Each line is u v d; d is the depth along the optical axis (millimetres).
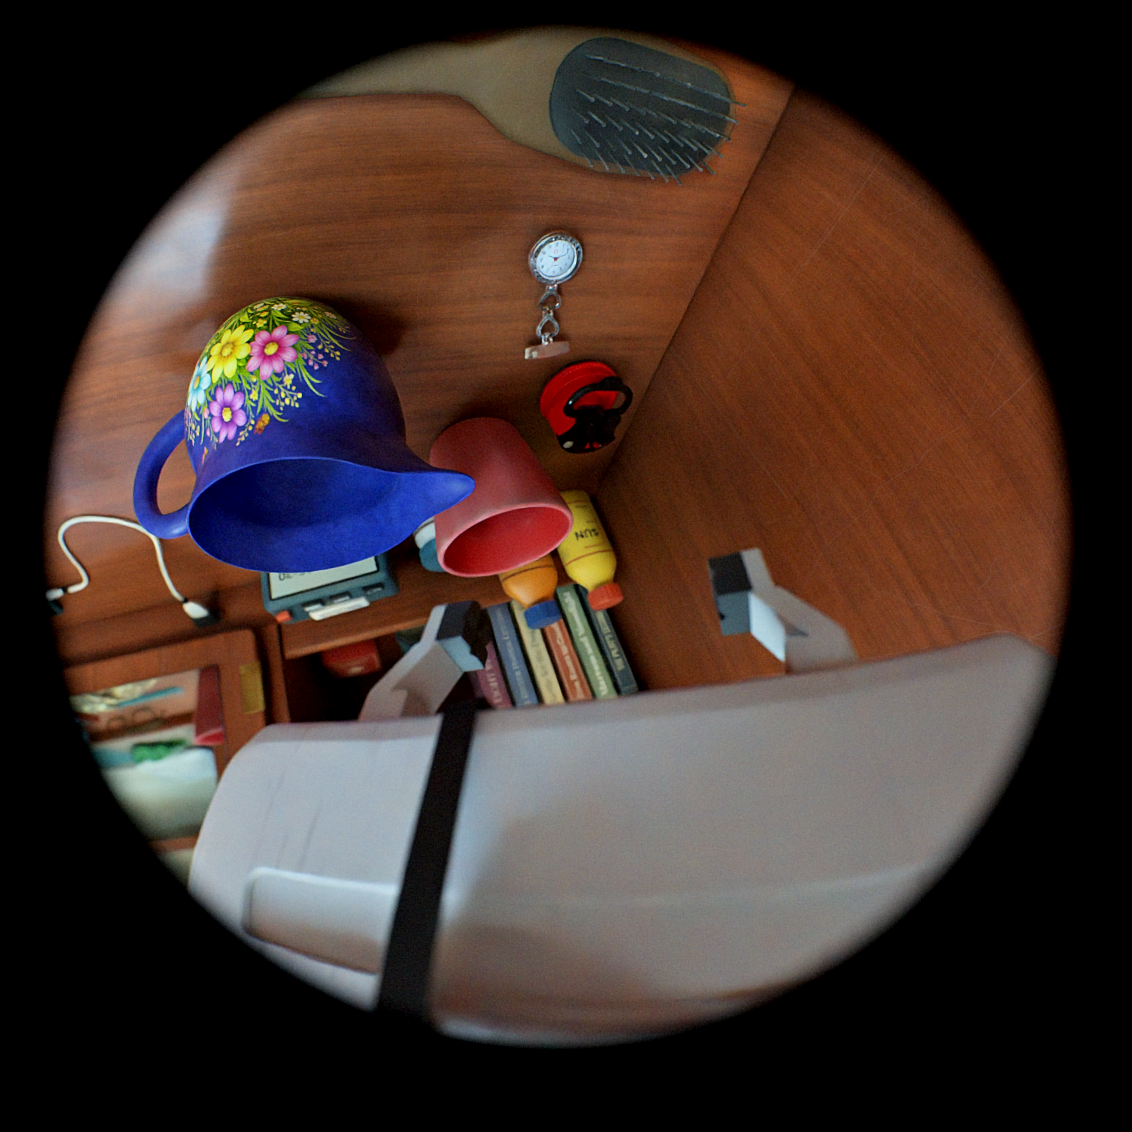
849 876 57
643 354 348
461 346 282
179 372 221
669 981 56
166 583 380
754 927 59
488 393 327
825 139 191
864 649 247
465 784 89
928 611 208
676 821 72
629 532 478
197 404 164
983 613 182
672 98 162
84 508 265
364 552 232
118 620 389
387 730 106
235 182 156
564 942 65
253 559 205
